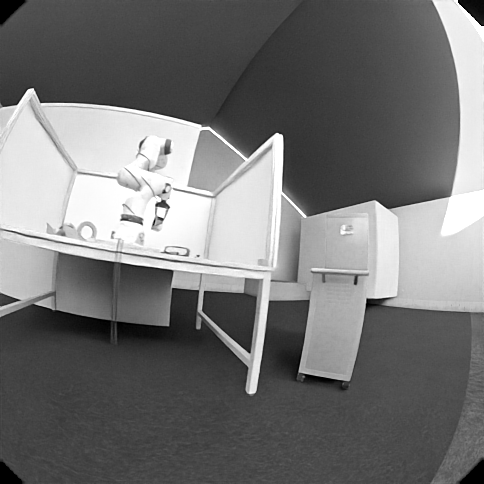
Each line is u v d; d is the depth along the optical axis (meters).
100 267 1.679
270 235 0.986
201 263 0.829
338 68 2.676
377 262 3.659
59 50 1.064
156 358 1.161
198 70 3.359
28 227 0.905
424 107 2.139
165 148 1.036
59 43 0.927
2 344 0.449
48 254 1.410
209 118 5.756
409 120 2.632
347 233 1.067
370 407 0.649
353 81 2.750
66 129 1.489
